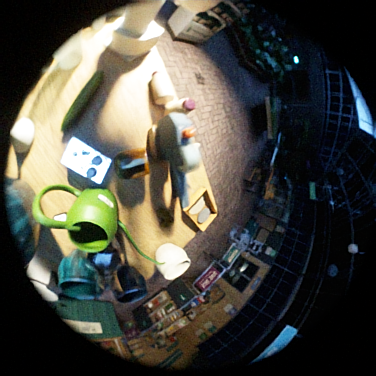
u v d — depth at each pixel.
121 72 0.139
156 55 0.166
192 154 0.184
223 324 1.984
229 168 2.318
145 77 0.189
